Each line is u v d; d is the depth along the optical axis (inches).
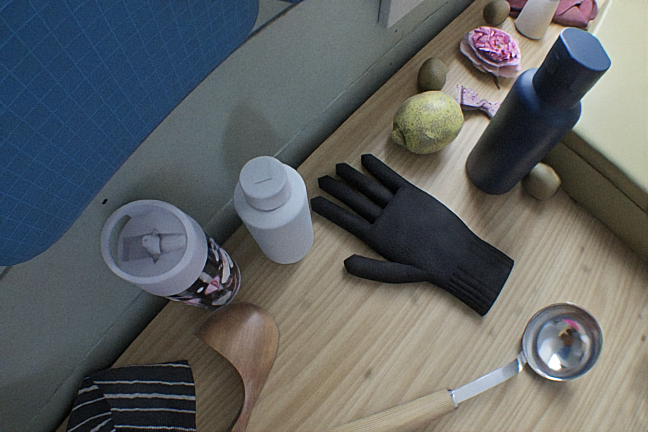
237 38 5.69
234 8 5.00
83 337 12.92
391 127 18.48
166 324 15.19
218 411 13.89
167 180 11.77
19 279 8.45
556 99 10.64
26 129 3.11
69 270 10.15
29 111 3.01
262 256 16.23
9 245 3.78
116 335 15.14
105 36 3.31
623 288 15.19
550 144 12.32
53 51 2.84
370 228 15.65
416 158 17.83
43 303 9.85
